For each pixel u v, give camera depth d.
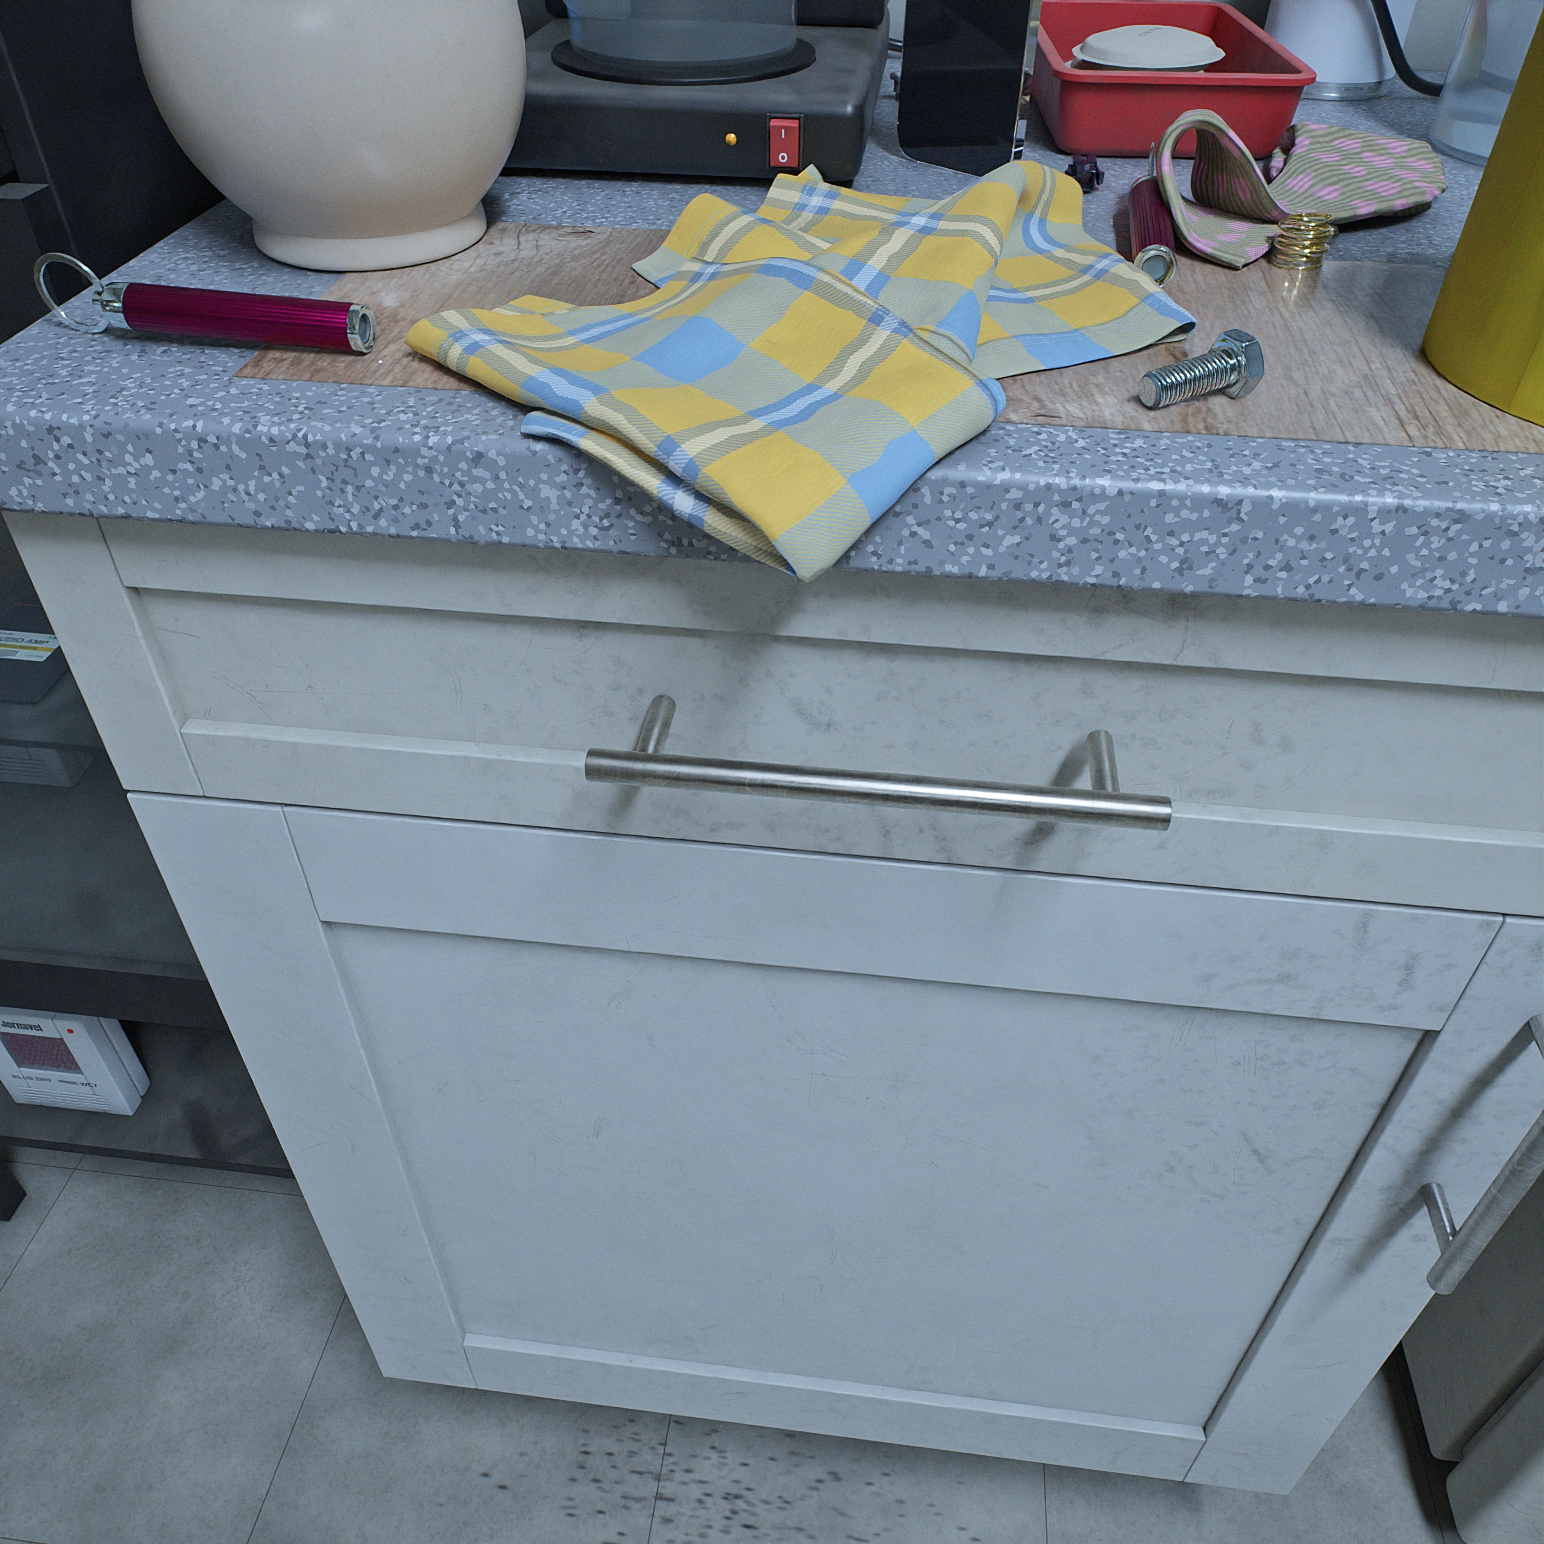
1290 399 0.406
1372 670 0.416
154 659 0.482
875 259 0.433
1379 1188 0.603
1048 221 0.527
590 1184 0.705
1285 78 0.594
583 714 0.481
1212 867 0.482
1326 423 0.392
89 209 0.531
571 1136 0.676
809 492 0.349
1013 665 0.442
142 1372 1.047
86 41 0.521
